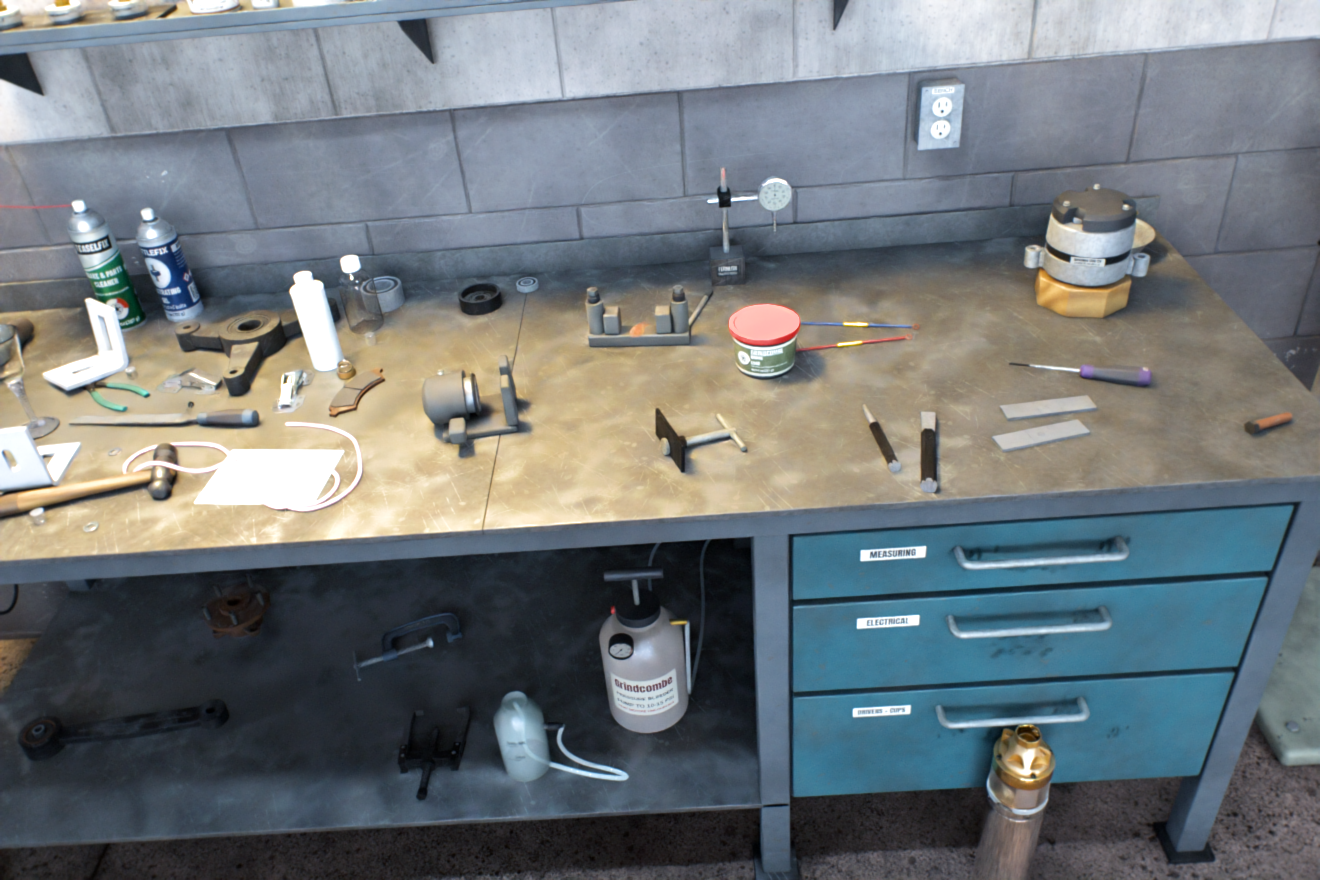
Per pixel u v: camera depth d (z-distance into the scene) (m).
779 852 1.884
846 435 1.507
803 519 1.411
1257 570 1.497
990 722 1.627
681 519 1.393
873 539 1.458
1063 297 1.710
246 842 2.076
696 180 1.921
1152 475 1.382
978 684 1.643
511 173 1.910
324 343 1.740
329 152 1.886
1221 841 1.916
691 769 1.870
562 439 1.554
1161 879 1.866
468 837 2.046
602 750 1.918
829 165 1.906
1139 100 1.844
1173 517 1.439
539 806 1.832
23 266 2.011
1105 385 1.557
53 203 1.938
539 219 1.962
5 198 1.932
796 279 1.903
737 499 1.409
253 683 2.119
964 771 1.756
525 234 1.980
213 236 1.979
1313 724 2.050
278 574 2.383
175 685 2.132
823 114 1.852
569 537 1.426
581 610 2.214
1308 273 2.038
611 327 1.739
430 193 1.932
